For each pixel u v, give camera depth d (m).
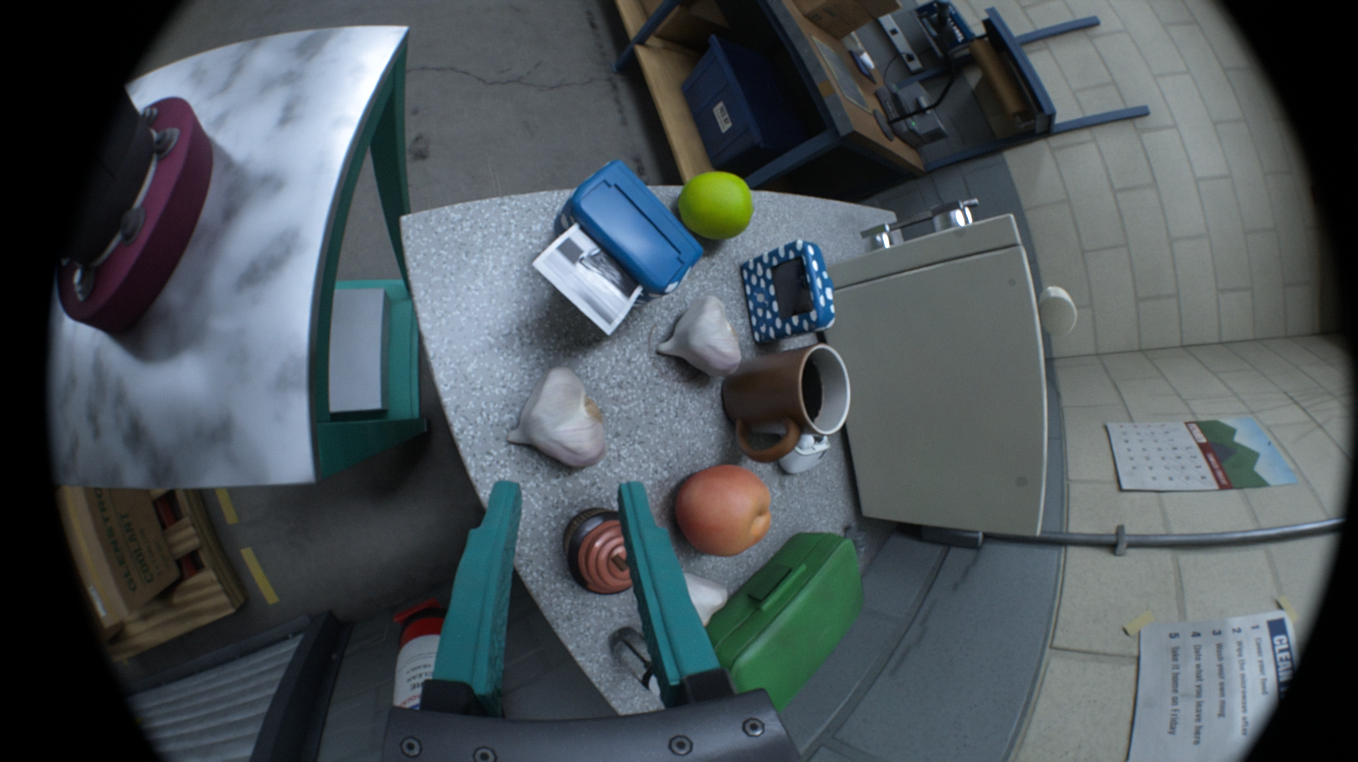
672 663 0.076
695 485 0.277
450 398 0.210
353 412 0.595
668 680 0.071
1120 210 0.608
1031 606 0.302
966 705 0.233
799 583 0.322
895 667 0.332
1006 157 0.886
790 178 1.661
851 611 0.361
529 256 0.246
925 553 0.507
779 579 0.332
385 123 0.218
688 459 0.325
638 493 0.148
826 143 0.812
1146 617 0.156
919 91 0.851
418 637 0.360
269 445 0.115
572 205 0.182
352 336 0.533
